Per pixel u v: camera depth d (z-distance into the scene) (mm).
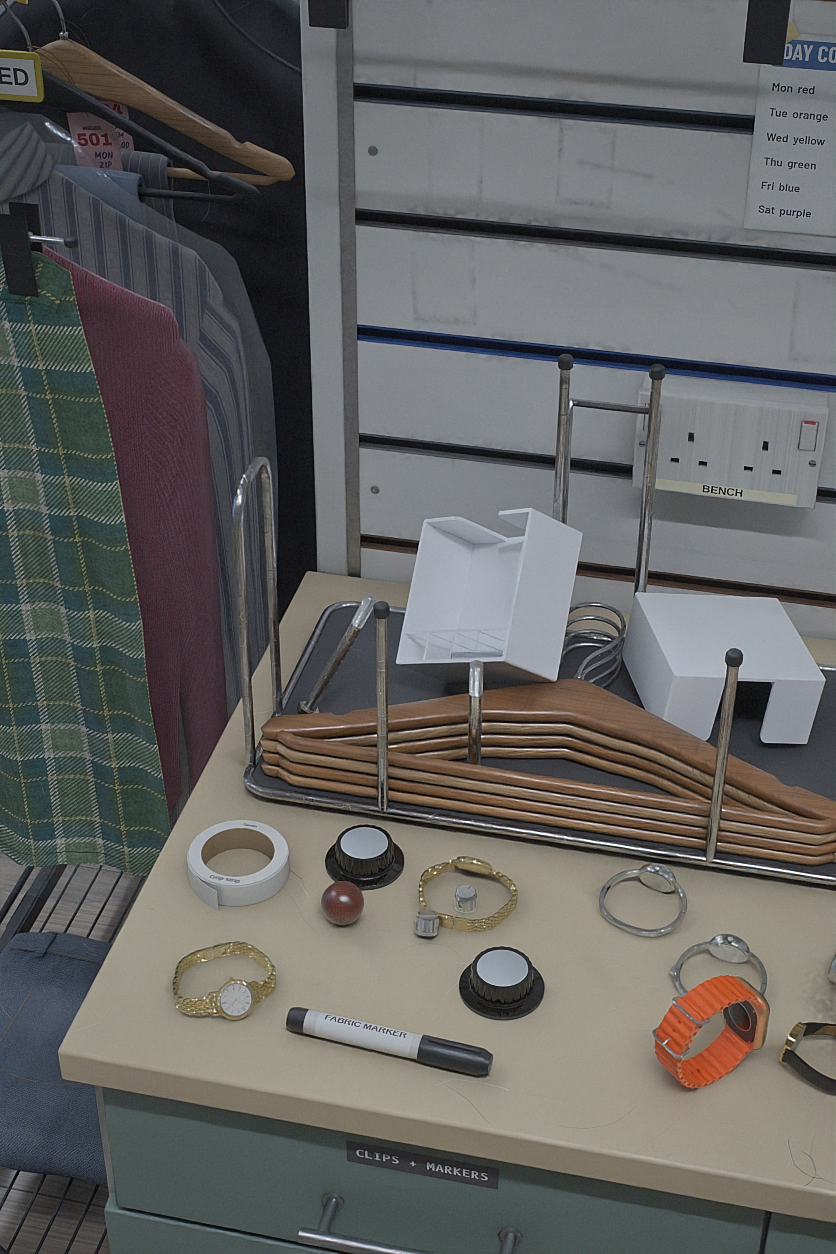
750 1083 1203
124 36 1888
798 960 1294
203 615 1659
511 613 1417
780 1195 1144
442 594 1529
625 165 1424
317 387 1590
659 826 1362
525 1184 1210
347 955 1296
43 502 1537
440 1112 1183
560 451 1451
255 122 1905
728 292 1462
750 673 1422
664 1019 1173
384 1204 1253
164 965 1287
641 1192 1189
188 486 1584
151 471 1587
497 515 1621
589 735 1426
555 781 1364
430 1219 1251
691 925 1321
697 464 1508
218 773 1456
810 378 1502
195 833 1399
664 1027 1171
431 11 1393
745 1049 1208
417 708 1425
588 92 1399
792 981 1277
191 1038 1233
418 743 1432
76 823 1742
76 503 1533
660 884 1342
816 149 1383
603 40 1376
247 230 1953
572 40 1381
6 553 1571
